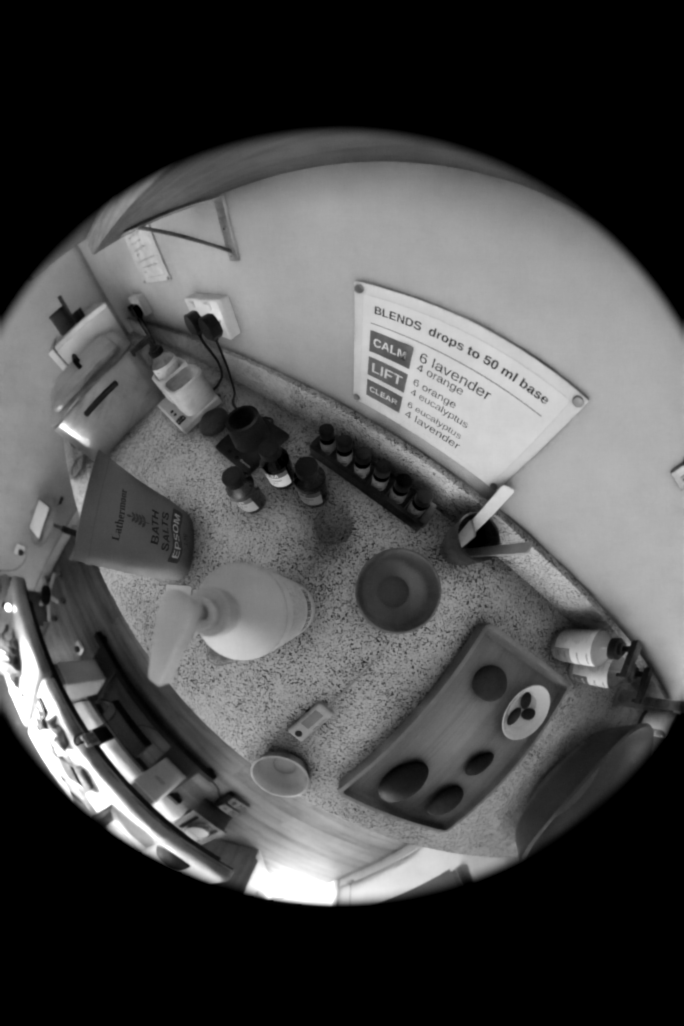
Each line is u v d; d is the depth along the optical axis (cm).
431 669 31.6
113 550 22.1
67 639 104.6
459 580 36.0
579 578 25.9
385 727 28.6
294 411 46.7
